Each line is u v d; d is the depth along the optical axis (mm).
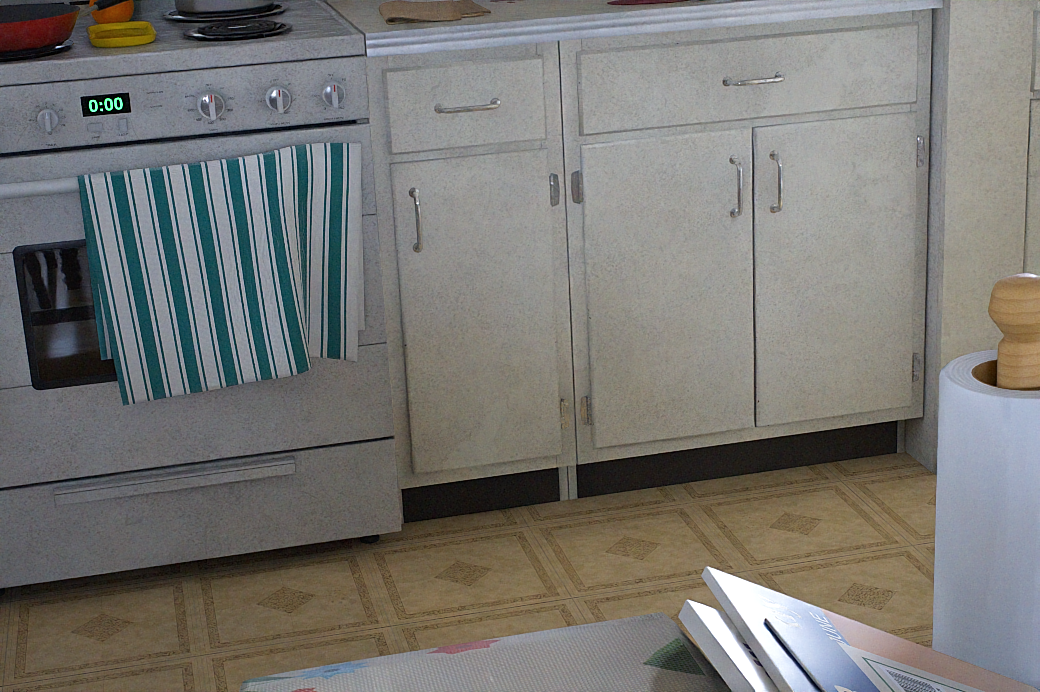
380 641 2767
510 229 2990
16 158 2708
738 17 2948
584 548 3058
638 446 3182
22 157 2711
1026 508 755
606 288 3063
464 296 3006
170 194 2730
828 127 3070
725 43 2980
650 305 3092
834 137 3078
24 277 2766
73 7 2868
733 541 3054
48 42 2754
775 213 3095
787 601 710
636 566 2978
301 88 2792
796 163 3076
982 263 3167
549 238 3011
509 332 3045
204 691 2643
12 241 2744
